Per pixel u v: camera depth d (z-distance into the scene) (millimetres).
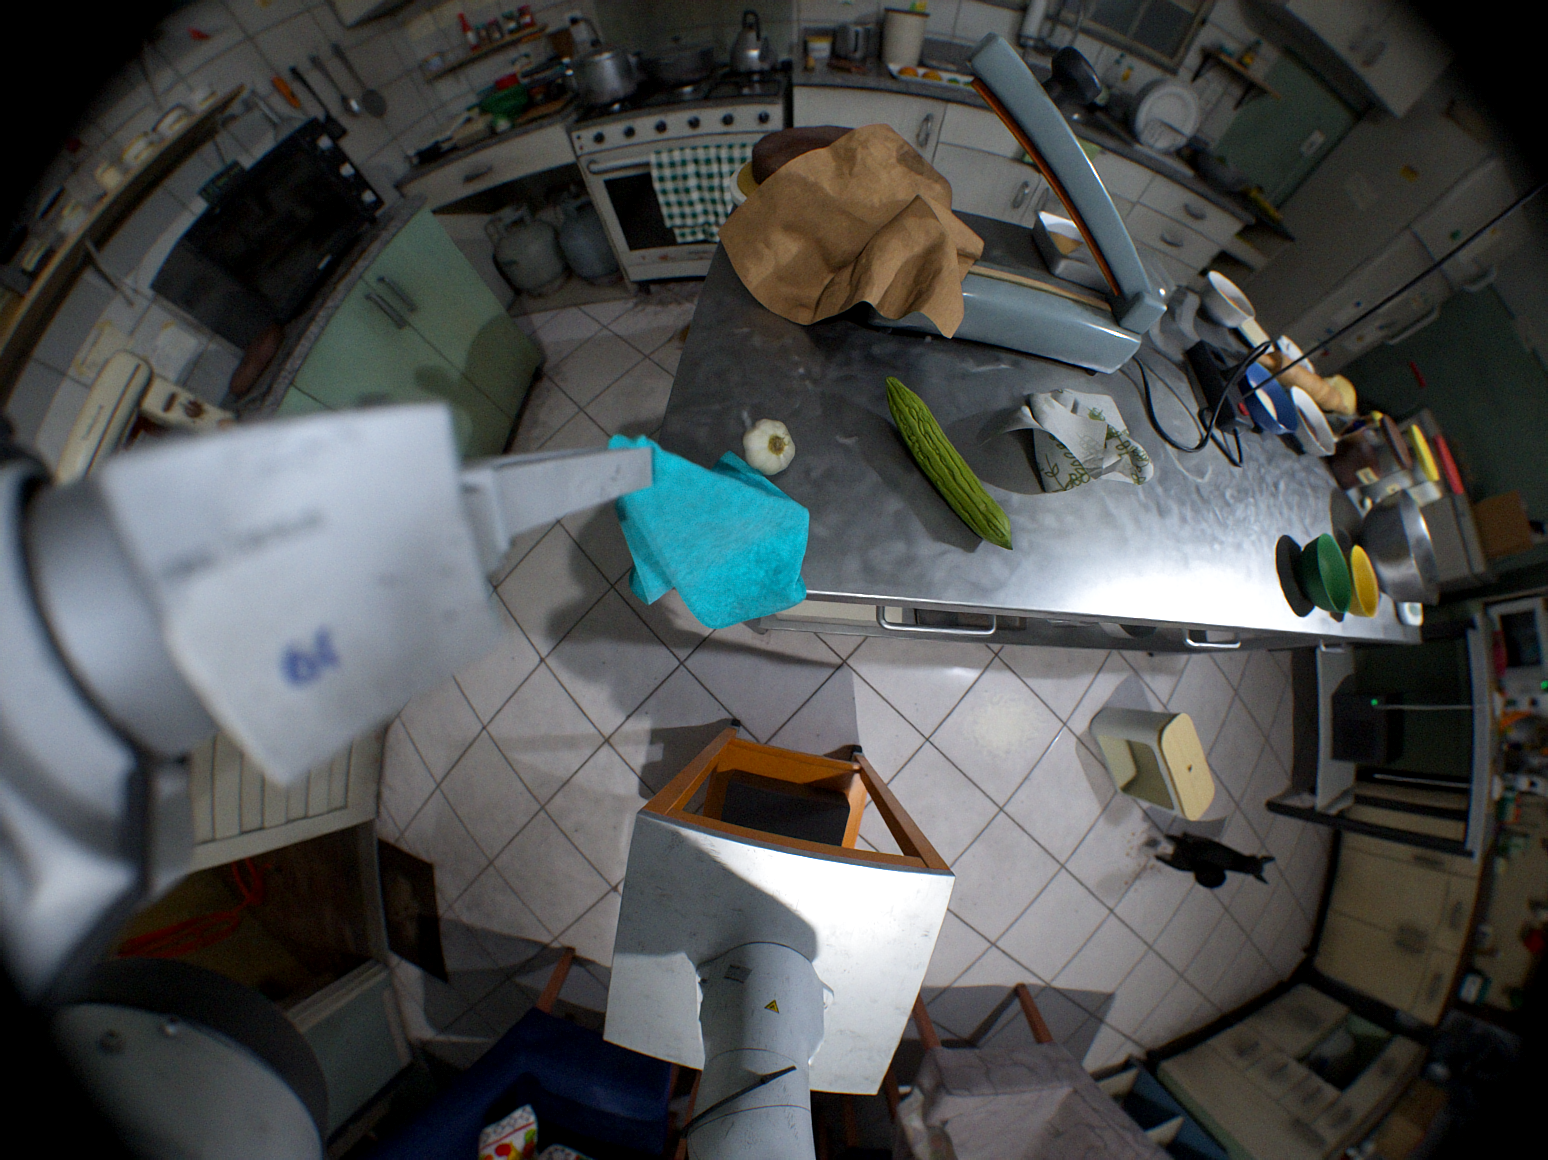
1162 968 840
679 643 1150
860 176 260
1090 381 347
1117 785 995
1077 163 154
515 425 1341
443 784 1051
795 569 293
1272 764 985
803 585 299
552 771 1069
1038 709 1088
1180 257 839
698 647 1147
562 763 1075
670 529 204
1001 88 121
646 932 366
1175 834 966
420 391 794
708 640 1151
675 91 693
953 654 1130
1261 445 336
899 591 299
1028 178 794
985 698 1100
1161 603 293
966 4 434
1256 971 754
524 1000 877
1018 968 901
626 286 1482
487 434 1107
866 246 284
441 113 643
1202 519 311
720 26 589
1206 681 1080
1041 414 314
